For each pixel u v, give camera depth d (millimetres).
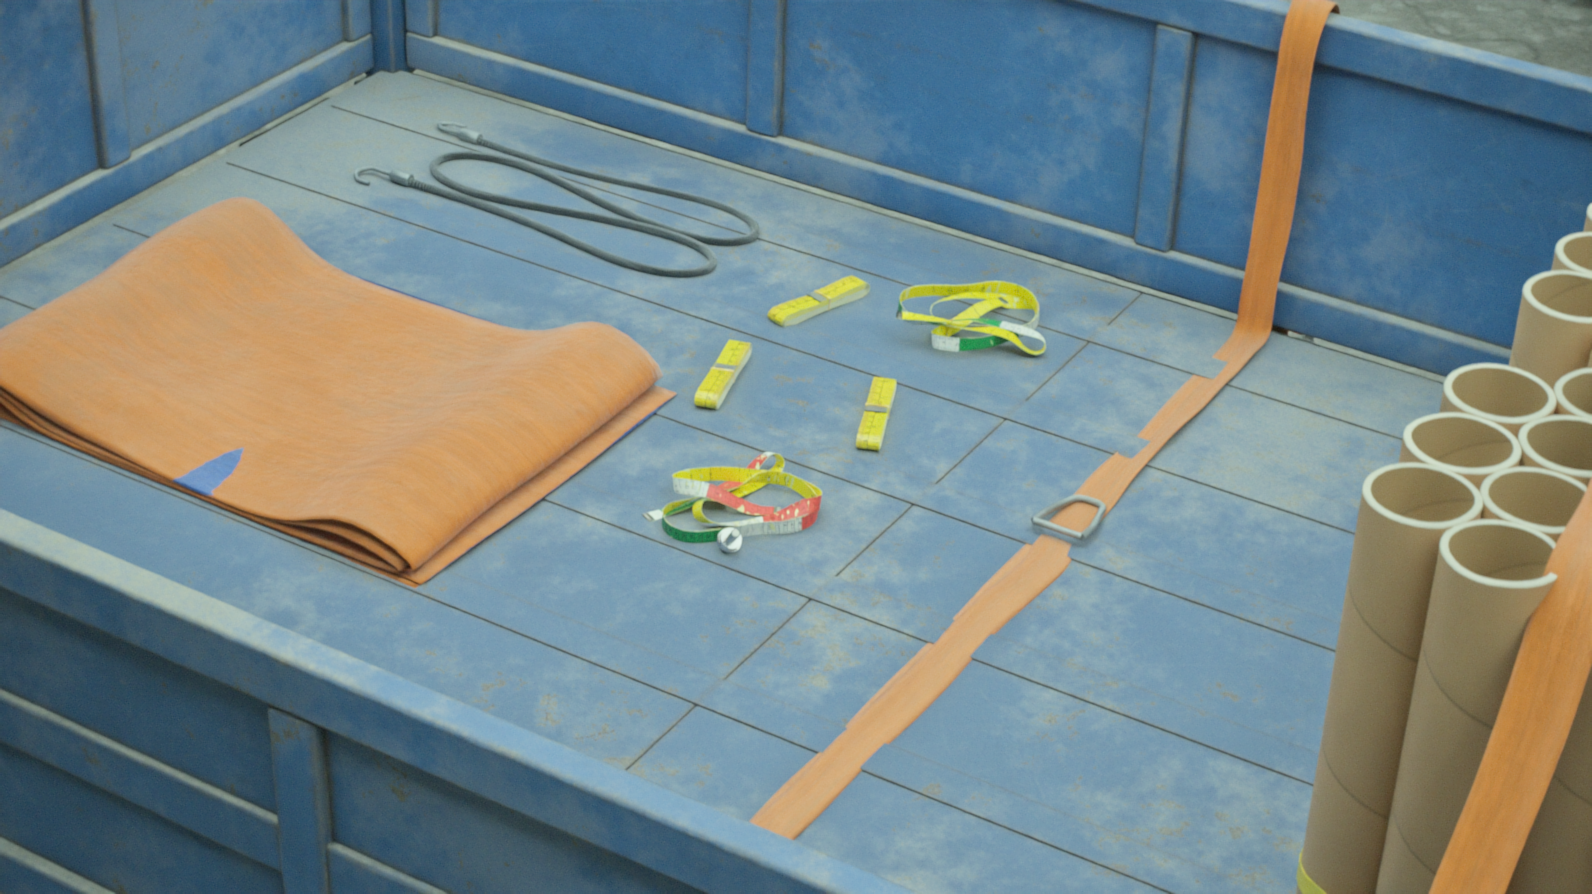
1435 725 1327
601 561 2172
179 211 2648
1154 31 2462
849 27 2632
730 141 2754
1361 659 1367
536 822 1512
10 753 1755
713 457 2306
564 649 2069
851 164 2689
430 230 2631
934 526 2229
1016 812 1925
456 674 2042
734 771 1957
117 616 1613
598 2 2777
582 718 2002
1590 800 1337
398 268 2566
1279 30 2385
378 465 2204
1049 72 2538
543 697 2022
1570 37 4695
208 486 2227
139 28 2615
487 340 2427
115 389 2302
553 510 2231
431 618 2100
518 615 2104
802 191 2725
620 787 1462
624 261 2577
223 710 1616
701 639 2089
